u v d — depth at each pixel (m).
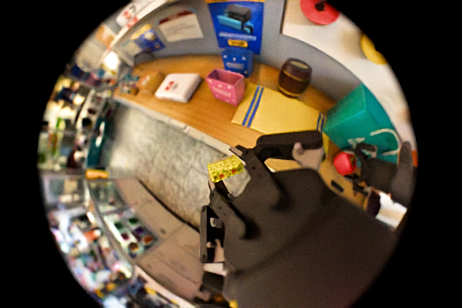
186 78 0.303
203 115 0.328
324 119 0.251
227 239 0.061
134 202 0.934
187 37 0.251
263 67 0.303
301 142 0.057
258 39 0.198
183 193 1.296
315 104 0.265
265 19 0.111
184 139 1.331
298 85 0.204
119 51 0.287
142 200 1.062
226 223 0.061
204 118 0.327
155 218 0.957
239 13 0.112
